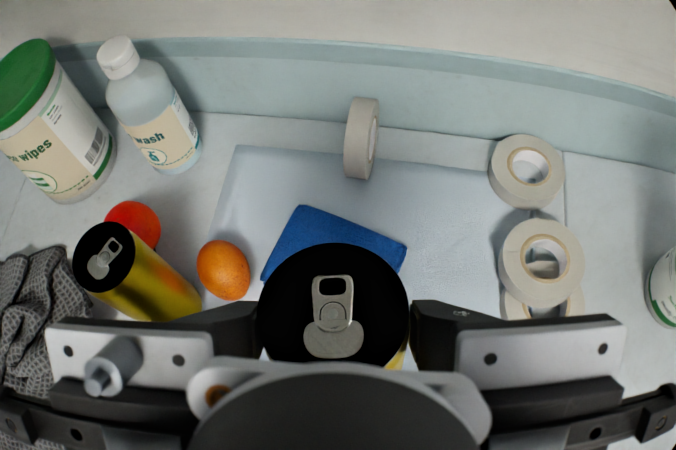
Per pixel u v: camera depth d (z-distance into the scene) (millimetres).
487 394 100
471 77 399
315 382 70
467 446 65
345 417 60
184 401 98
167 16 391
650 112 371
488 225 430
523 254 376
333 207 452
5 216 494
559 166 426
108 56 350
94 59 458
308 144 485
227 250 400
